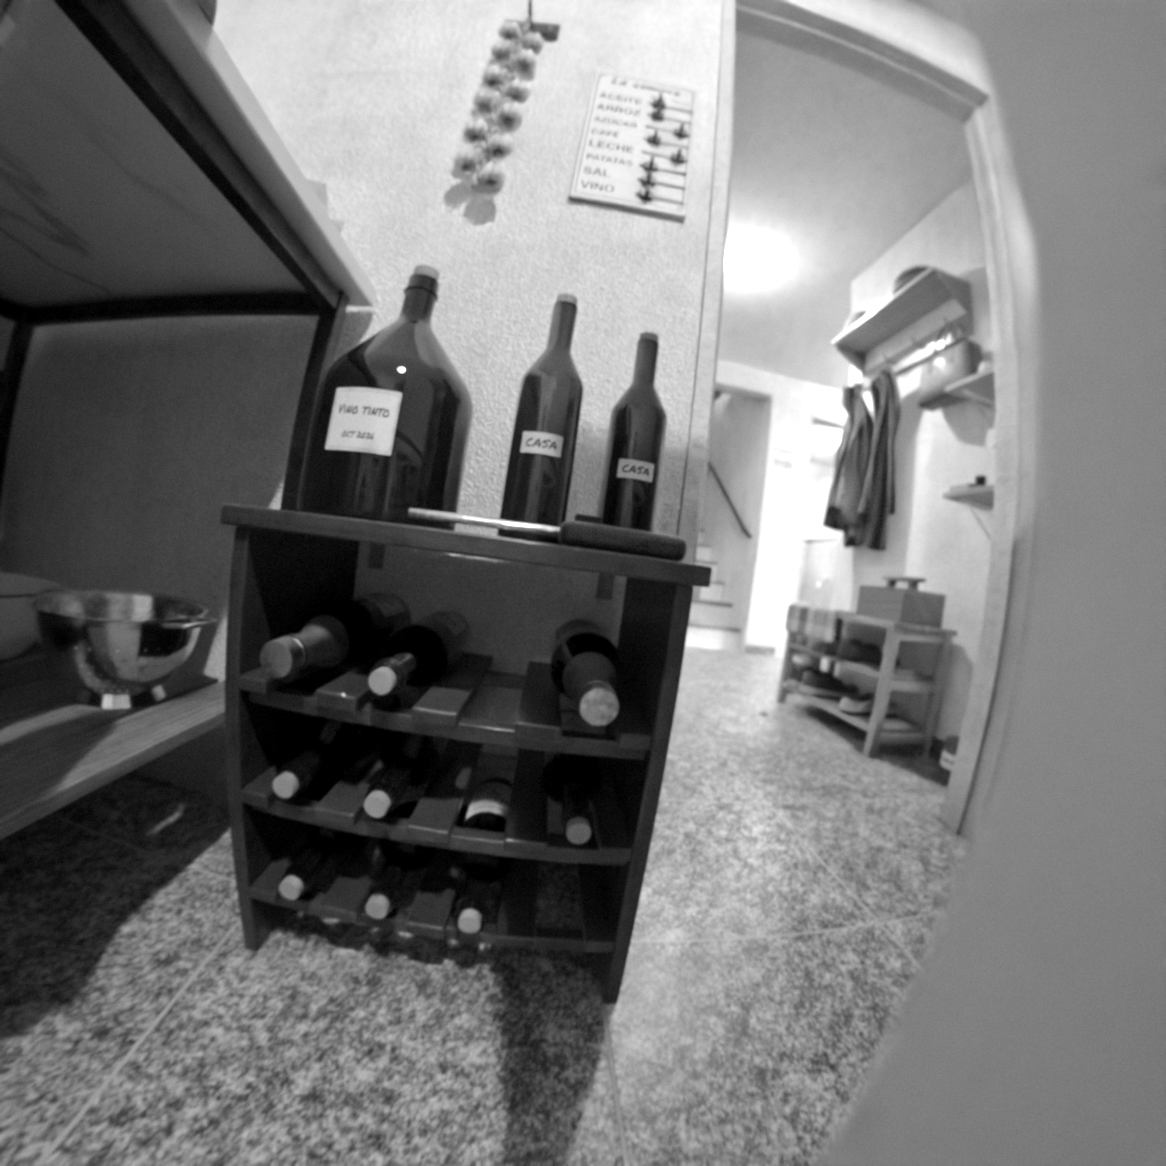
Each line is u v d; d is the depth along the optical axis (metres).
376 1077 0.314
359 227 0.693
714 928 0.614
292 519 0.401
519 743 0.458
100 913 0.373
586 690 0.420
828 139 1.396
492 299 0.722
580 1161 0.265
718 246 0.753
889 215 1.707
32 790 0.257
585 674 0.476
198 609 0.586
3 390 0.553
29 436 0.637
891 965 0.518
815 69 1.108
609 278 0.738
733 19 0.736
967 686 1.383
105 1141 0.170
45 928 0.316
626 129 0.716
